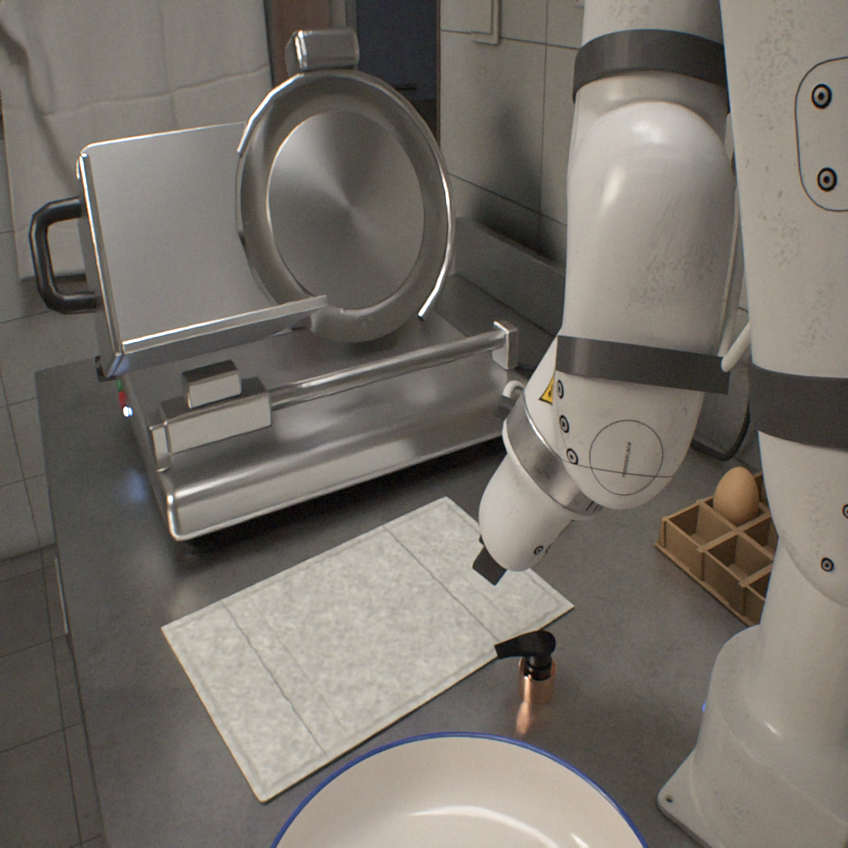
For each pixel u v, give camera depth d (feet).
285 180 2.672
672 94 1.134
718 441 2.730
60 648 6.189
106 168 2.402
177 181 2.507
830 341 0.797
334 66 2.748
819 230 0.768
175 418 2.157
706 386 1.154
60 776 5.161
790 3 0.716
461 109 4.078
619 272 1.116
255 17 6.321
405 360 2.534
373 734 1.713
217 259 2.568
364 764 1.453
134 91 6.031
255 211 2.627
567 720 1.750
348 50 2.740
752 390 0.912
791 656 1.303
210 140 2.556
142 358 2.079
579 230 1.149
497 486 1.573
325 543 2.295
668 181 1.059
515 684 1.843
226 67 6.377
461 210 4.288
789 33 0.726
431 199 2.933
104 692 1.806
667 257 1.091
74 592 2.101
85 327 6.812
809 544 0.909
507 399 1.595
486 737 1.490
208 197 2.554
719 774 1.430
